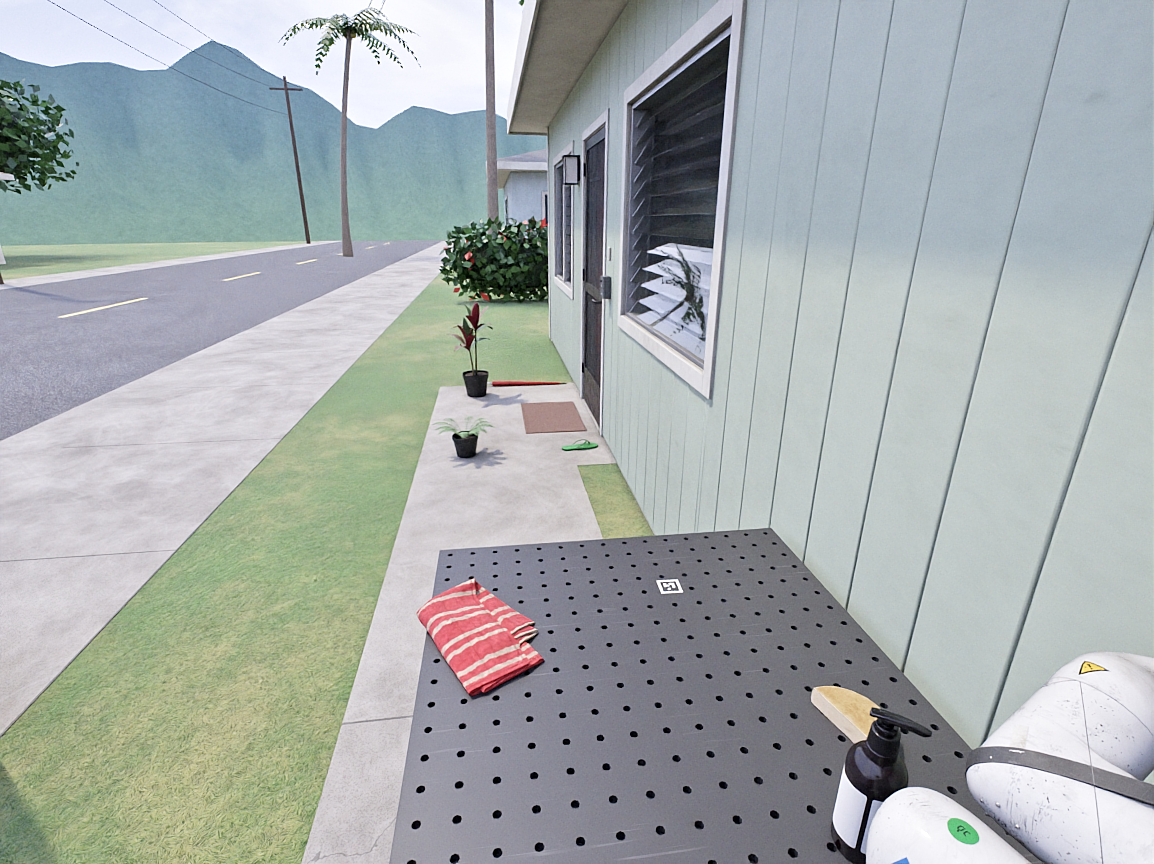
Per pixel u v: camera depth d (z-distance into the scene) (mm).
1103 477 722
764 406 1627
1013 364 840
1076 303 746
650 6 2546
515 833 752
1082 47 724
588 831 755
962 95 909
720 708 947
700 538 1456
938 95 957
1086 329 735
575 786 815
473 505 3168
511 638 1060
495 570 1316
